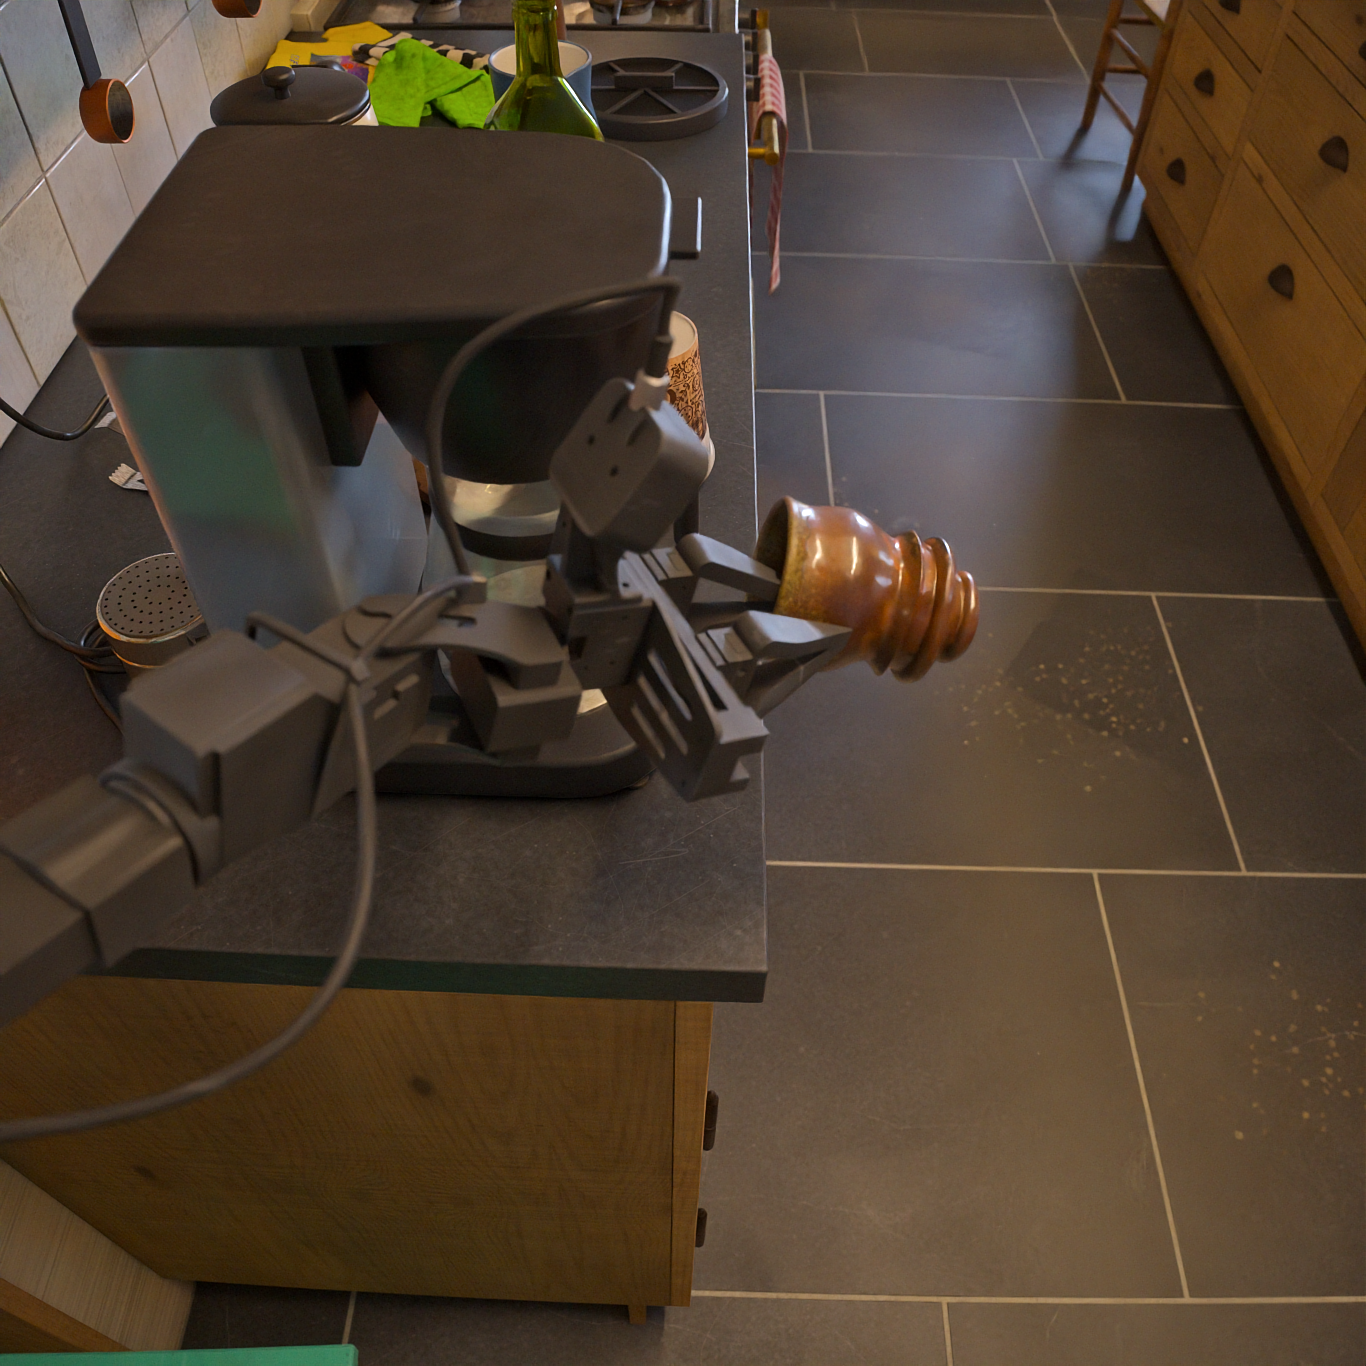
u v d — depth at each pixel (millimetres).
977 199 3093
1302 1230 1367
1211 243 2539
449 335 454
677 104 1291
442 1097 770
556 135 550
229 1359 543
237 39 1325
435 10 1589
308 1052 720
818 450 2361
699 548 495
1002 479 2305
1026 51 3817
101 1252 1106
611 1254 1067
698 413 820
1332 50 2019
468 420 501
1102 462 2344
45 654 760
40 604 791
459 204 503
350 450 544
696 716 427
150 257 475
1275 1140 1441
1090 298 2763
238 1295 1318
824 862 1718
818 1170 1421
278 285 459
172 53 1161
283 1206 991
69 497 866
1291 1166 1418
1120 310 2730
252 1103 796
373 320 447
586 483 404
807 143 3310
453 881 648
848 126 3391
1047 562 2146
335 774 395
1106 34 3193
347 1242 1074
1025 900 1675
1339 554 2004
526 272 465
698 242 492
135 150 1098
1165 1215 1382
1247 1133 1447
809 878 1699
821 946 1626
